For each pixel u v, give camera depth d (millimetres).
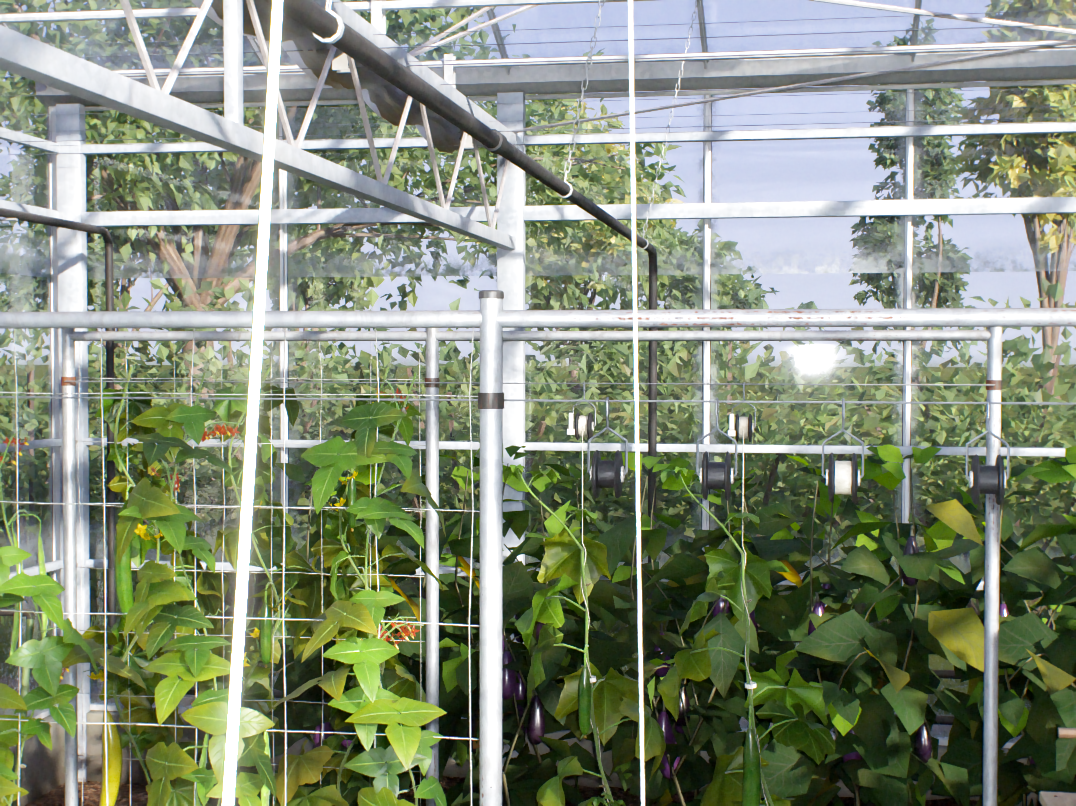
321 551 4241
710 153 6425
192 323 2391
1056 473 5635
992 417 3828
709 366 6455
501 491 2327
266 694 4269
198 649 2351
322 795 4065
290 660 5534
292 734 5491
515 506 6519
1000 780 5599
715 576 3925
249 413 293
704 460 2275
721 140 6355
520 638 6137
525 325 2307
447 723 5440
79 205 6798
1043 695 5088
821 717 3974
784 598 5462
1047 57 6080
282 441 6706
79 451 6836
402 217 6573
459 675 5209
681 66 6315
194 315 2390
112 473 6695
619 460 2305
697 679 4076
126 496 4158
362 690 2329
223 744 2334
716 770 3995
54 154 6866
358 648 2317
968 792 5119
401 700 2320
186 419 2364
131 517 2347
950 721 6139
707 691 5560
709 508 6482
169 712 2276
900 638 5290
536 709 5480
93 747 6888
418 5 4476
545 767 5644
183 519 2355
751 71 6272
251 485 291
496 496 2318
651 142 6415
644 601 5990
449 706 5998
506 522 6335
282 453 6745
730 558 4038
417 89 2476
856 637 5110
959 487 5954
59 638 2436
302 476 5674
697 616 4038
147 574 2380
